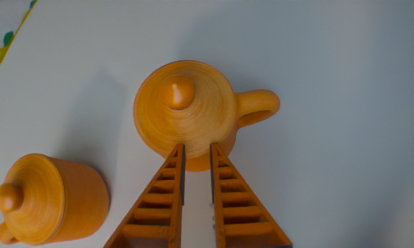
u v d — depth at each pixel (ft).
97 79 0.963
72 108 0.930
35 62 1.041
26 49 1.082
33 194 0.500
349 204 0.724
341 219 0.712
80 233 0.630
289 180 0.773
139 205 0.360
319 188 0.754
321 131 0.815
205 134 0.543
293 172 0.780
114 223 0.771
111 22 1.063
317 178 0.765
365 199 0.722
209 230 0.744
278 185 0.771
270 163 0.797
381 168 0.749
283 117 0.844
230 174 0.435
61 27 1.097
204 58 0.947
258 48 0.943
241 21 0.995
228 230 0.320
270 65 0.914
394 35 0.924
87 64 0.995
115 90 0.937
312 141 0.807
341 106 0.838
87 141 0.877
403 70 0.863
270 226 0.323
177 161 0.450
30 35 1.114
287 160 0.795
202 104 0.537
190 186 0.795
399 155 0.755
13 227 0.503
